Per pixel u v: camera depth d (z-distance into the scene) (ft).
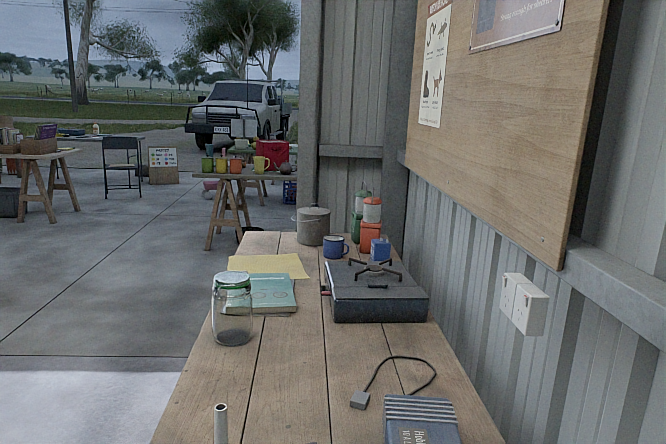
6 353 8.834
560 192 2.618
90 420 7.160
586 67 2.407
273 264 5.959
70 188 18.797
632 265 2.400
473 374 4.589
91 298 11.284
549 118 2.759
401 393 3.455
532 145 2.957
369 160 8.038
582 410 2.826
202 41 145.091
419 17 6.092
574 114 2.503
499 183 3.442
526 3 3.076
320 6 7.154
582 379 2.821
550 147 2.739
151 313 10.663
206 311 10.878
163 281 12.472
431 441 2.674
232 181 26.972
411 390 3.500
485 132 3.738
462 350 4.919
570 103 2.544
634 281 2.176
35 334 9.550
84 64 126.250
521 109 3.123
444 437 2.710
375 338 4.232
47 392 7.767
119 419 7.209
